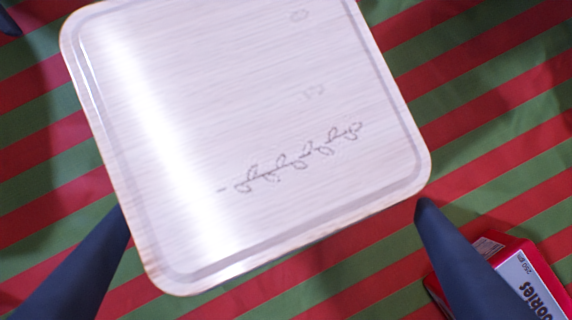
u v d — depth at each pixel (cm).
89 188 32.6
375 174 10.7
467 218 35.1
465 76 34.5
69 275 9.1
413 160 10.9
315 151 10.6
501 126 34.9
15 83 31.8
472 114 34.7
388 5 33.7
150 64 10.4
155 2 10.8
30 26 31.7
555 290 30.7
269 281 34.0
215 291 33.7
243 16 11.0
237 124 10.4
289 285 34.2
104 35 10.4
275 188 10.3
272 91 10.7
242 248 9.9
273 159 10.4
